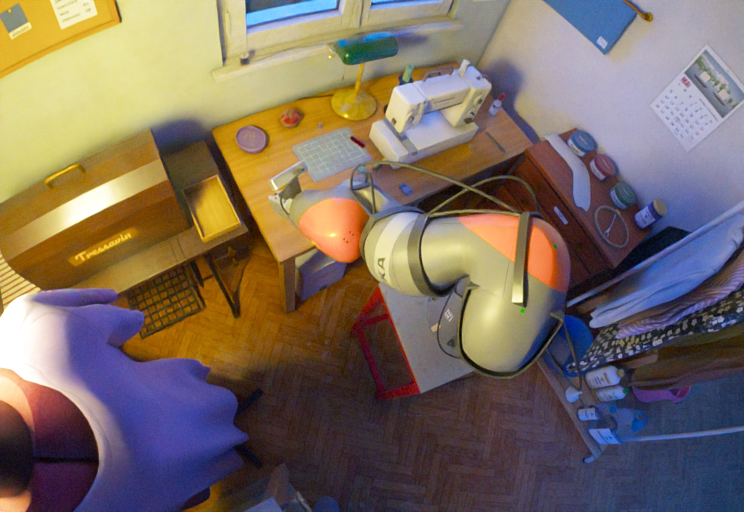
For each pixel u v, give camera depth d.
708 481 1.772
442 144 1.366
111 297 0.511
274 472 1.334
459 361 1.153
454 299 1.065
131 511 0.345
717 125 0.955
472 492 1.592
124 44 0.796
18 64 0.607
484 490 1.604
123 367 0.430
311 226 0.726
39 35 0.596
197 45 0.950
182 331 1.663
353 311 1.872
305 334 1.780
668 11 0.914
